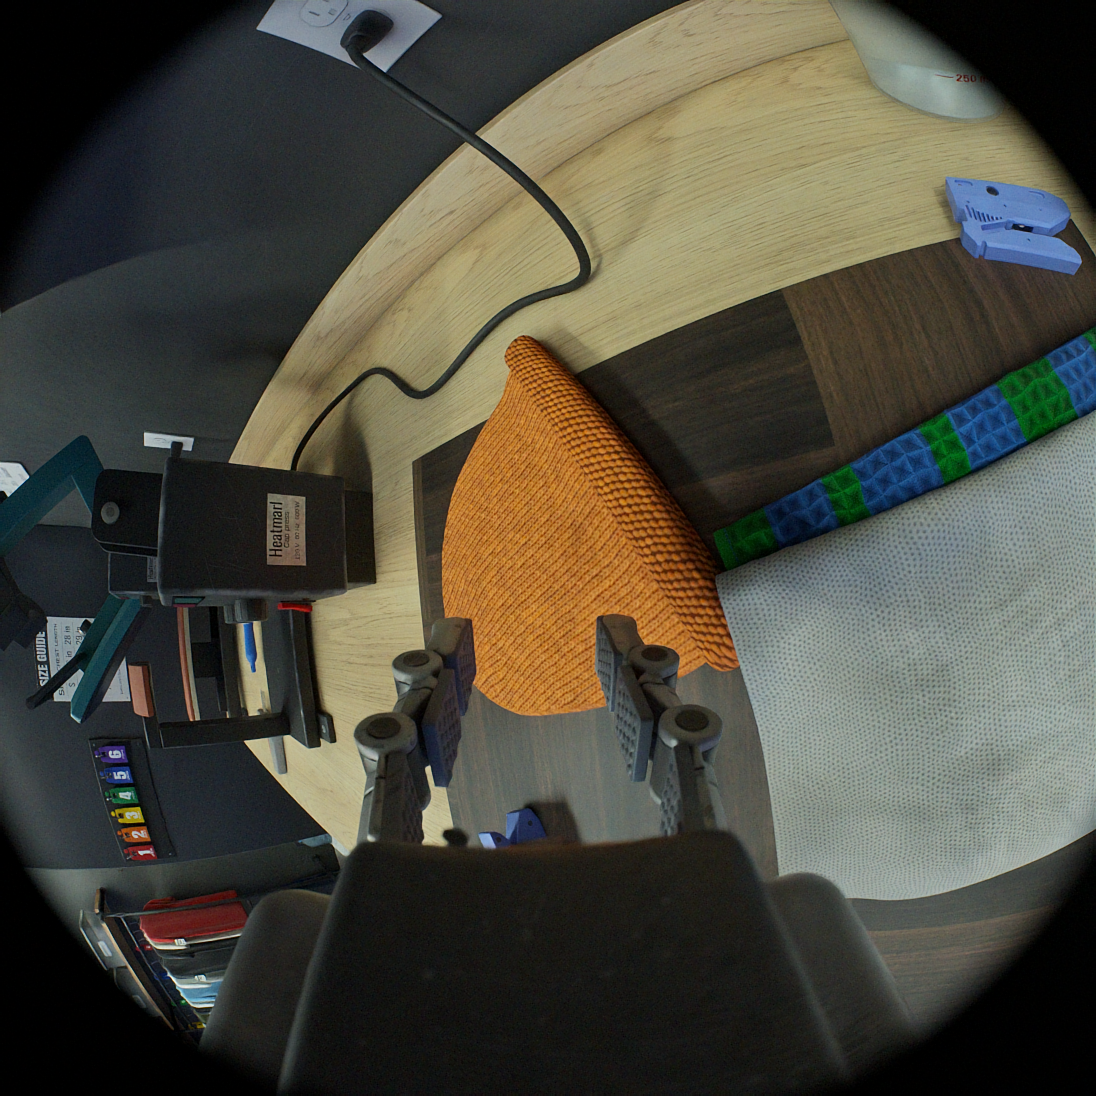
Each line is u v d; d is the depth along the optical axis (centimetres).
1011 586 9.4
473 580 29.4
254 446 70.4
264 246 32.1
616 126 23.8
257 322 43.3
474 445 30.4
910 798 10.9
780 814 15.3
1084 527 7.2
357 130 22.7
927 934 9.4
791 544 16.1
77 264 19.7
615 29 16.2
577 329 25.9
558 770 25.0
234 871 177.9
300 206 28.9
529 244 29.4
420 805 9.0
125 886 110.8
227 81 12.6
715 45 15.1
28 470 49.1
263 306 40.9
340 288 38.3
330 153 24.1
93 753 79.4
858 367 15.4
